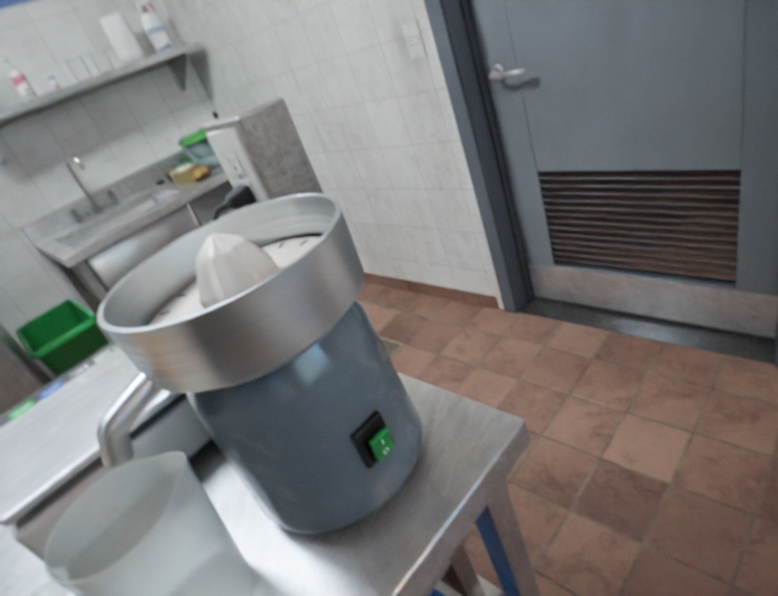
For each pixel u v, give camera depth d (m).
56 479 0.495
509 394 1.766
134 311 0.421
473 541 1.342
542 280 2.106
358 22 1.789
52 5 2.217
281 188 0.595
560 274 2.020
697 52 1.254
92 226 2.359
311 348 0.383
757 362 1.529
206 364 0.328
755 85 1.212
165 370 0.336
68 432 0.564
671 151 1.446
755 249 1.448
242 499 0.533
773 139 1.255
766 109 1.227
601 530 1.254
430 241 2.271
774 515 1.144
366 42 1.821
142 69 2.461
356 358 0.407
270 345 0.333
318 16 1.898
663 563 1.139
